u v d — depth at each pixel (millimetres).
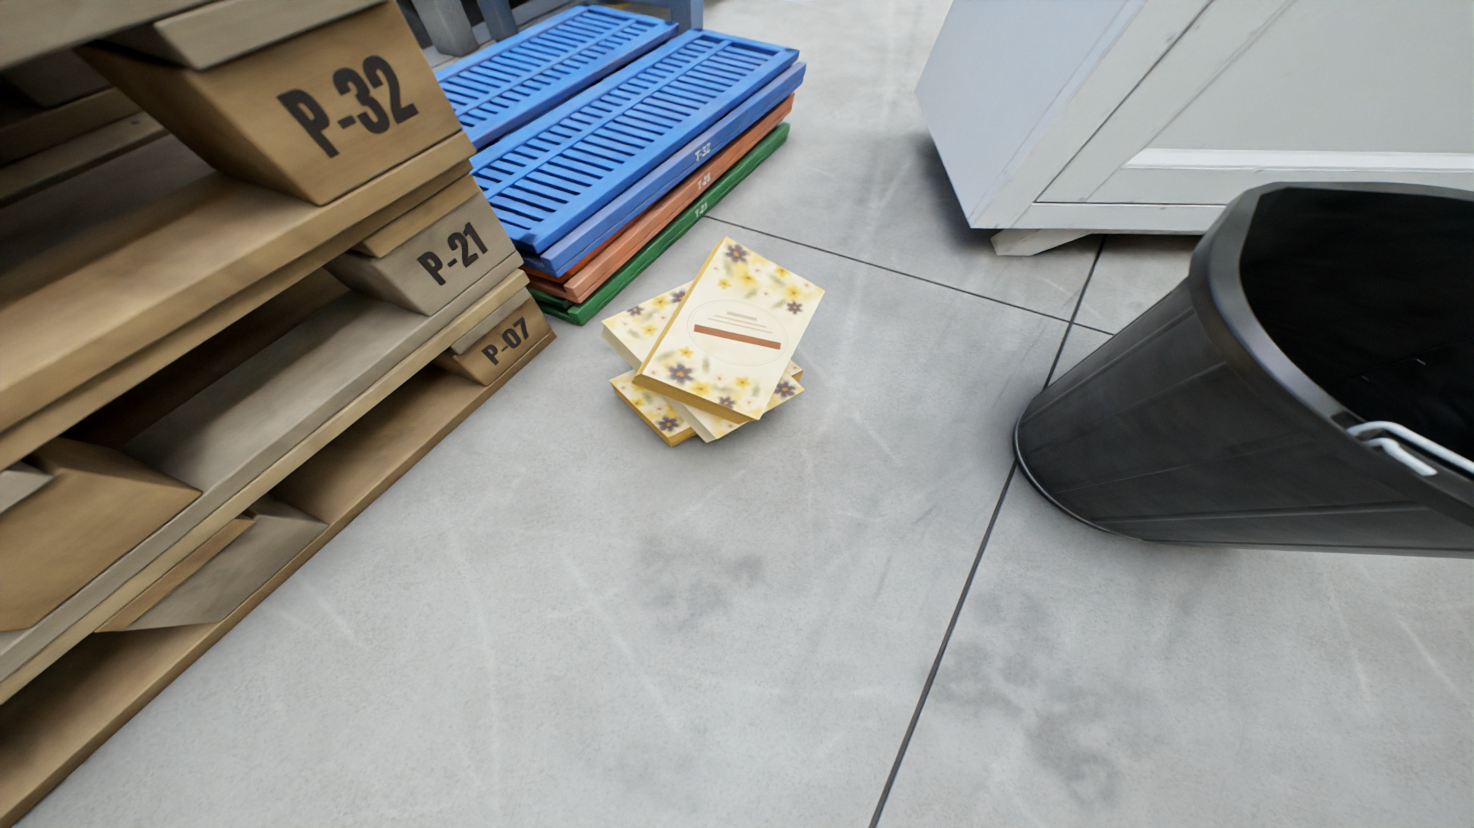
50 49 156
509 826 327
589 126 536
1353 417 208
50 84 293
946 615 401
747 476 463
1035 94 454
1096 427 350
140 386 360
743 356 375
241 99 204
